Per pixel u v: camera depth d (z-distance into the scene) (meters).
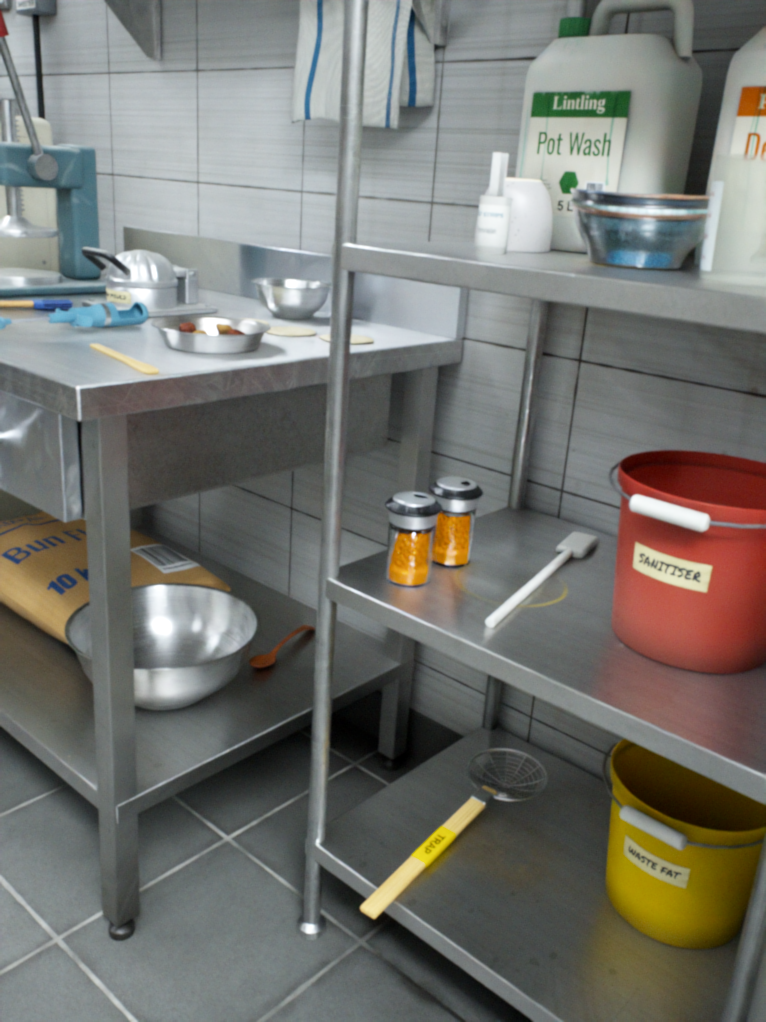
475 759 1.487
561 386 1.373
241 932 1.327
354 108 0.965
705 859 1.085
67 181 1.638
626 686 0.938
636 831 1.126
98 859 1.448
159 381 1.061
